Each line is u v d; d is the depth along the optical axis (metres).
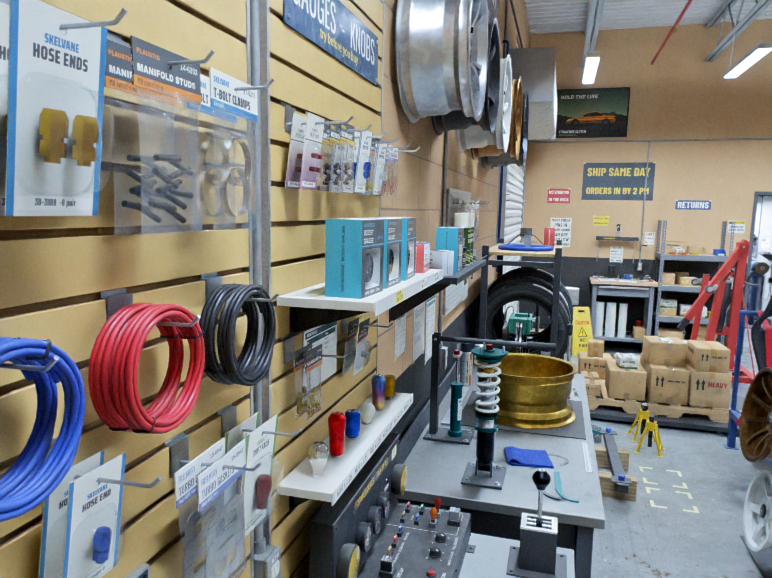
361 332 1.583
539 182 8.753
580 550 1.984
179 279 0.922
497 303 3.933
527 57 5.308
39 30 0.567
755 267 10.064
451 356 3.489
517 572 1.628
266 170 1.148
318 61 1.354
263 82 1.129
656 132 8.283
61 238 0.685
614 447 4.460
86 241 0.720
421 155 2.471
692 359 5.532
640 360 6.066
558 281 3.742
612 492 4.080
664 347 5.580
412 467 2.282
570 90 8.490
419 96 2.022
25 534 0.662
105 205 0.747
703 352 5.382
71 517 0.651
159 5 0.826
